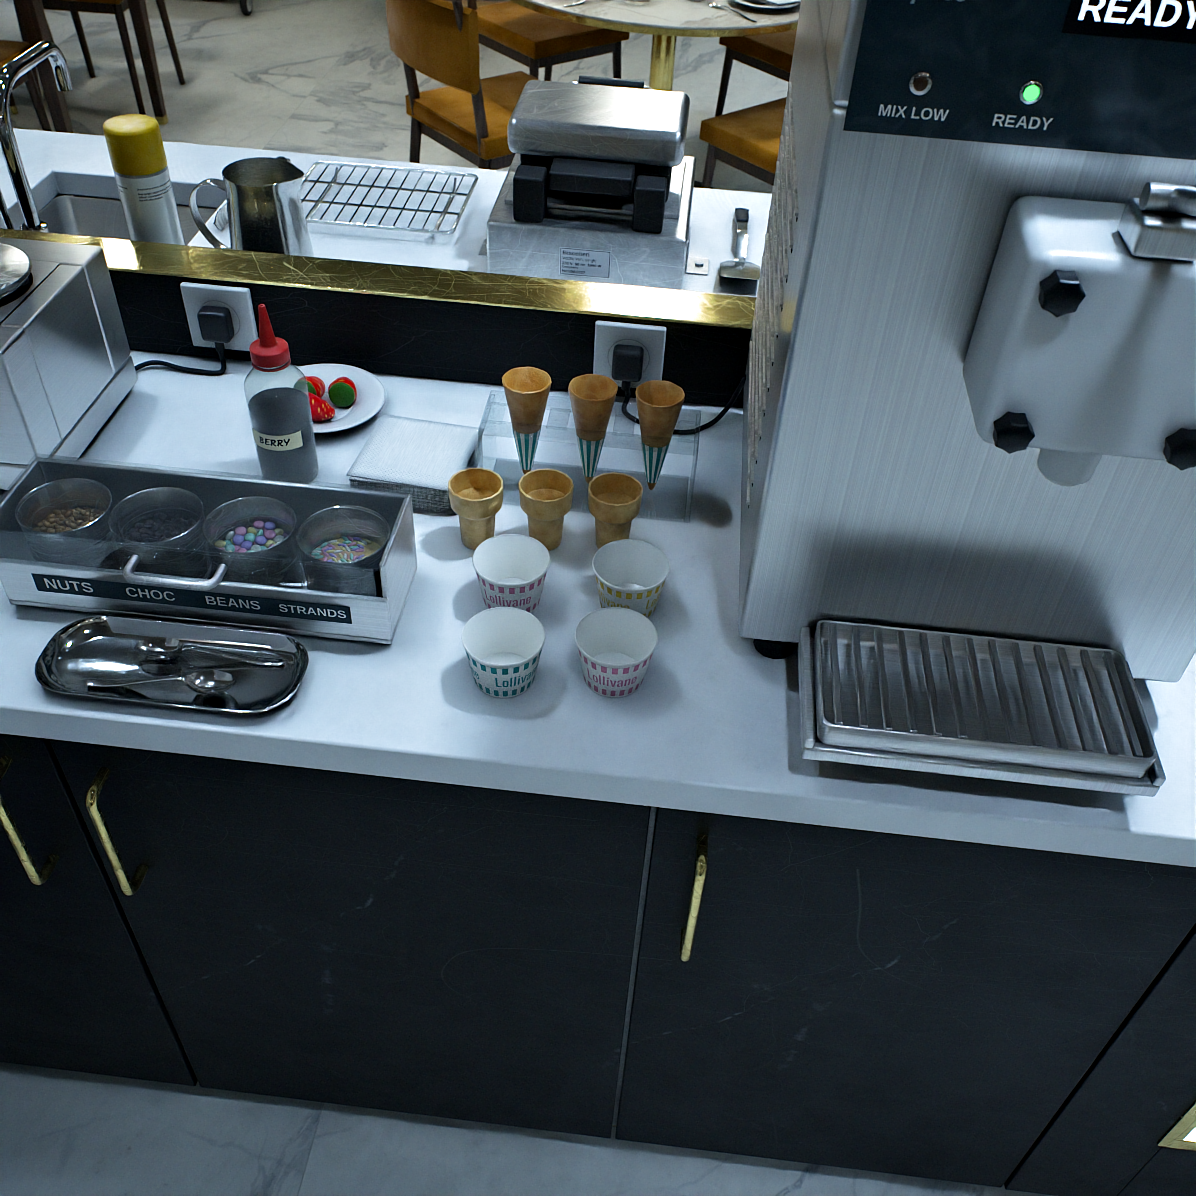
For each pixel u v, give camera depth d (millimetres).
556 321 1349
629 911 1153
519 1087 1452
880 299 808
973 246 775
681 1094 1417
